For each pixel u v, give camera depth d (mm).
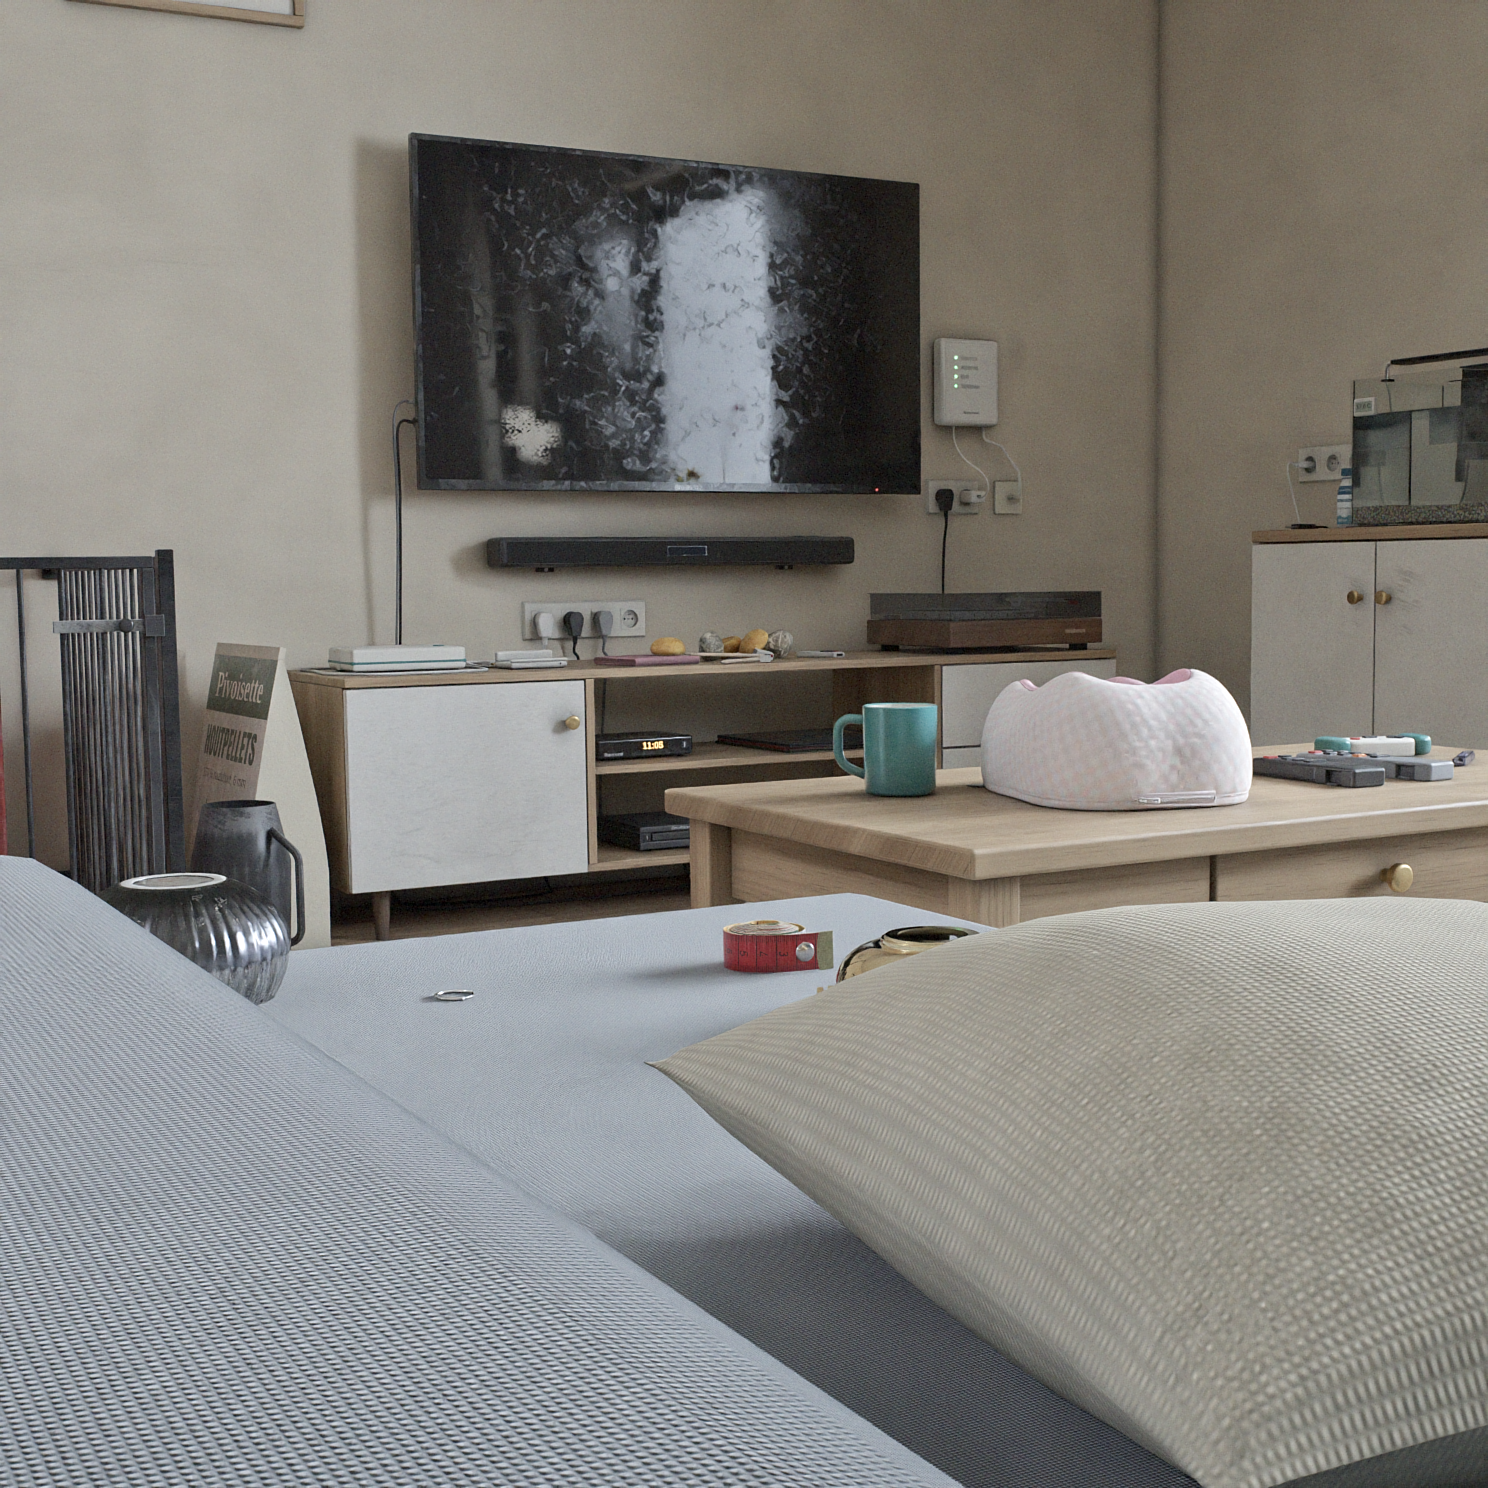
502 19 4153
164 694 2989
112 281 3808
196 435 3908
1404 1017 542
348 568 4079
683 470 4317
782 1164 687
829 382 4481
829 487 4501
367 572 4099
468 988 1170
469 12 4116
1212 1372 435
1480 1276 457
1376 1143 489
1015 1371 600
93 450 3814
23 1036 360
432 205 3997
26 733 2903
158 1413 196
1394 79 4347
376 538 4103
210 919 1101
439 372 4030
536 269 4116
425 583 4162
